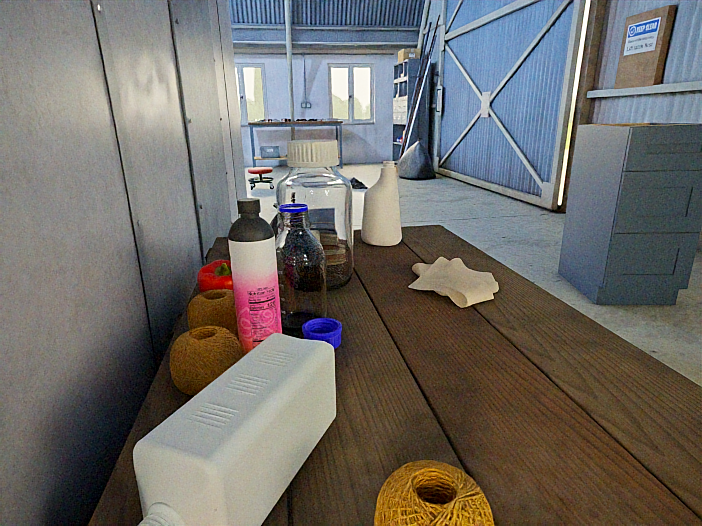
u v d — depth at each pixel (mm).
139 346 705
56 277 463
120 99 693
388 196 1044
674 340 1997
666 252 2215
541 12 4591
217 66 2159
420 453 423
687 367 1792
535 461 413
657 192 2131
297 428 382
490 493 379
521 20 4947
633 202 2144
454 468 321
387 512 294
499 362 573
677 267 2229
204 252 1325
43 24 481
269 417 339
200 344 496
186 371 490
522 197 5002
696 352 1900
